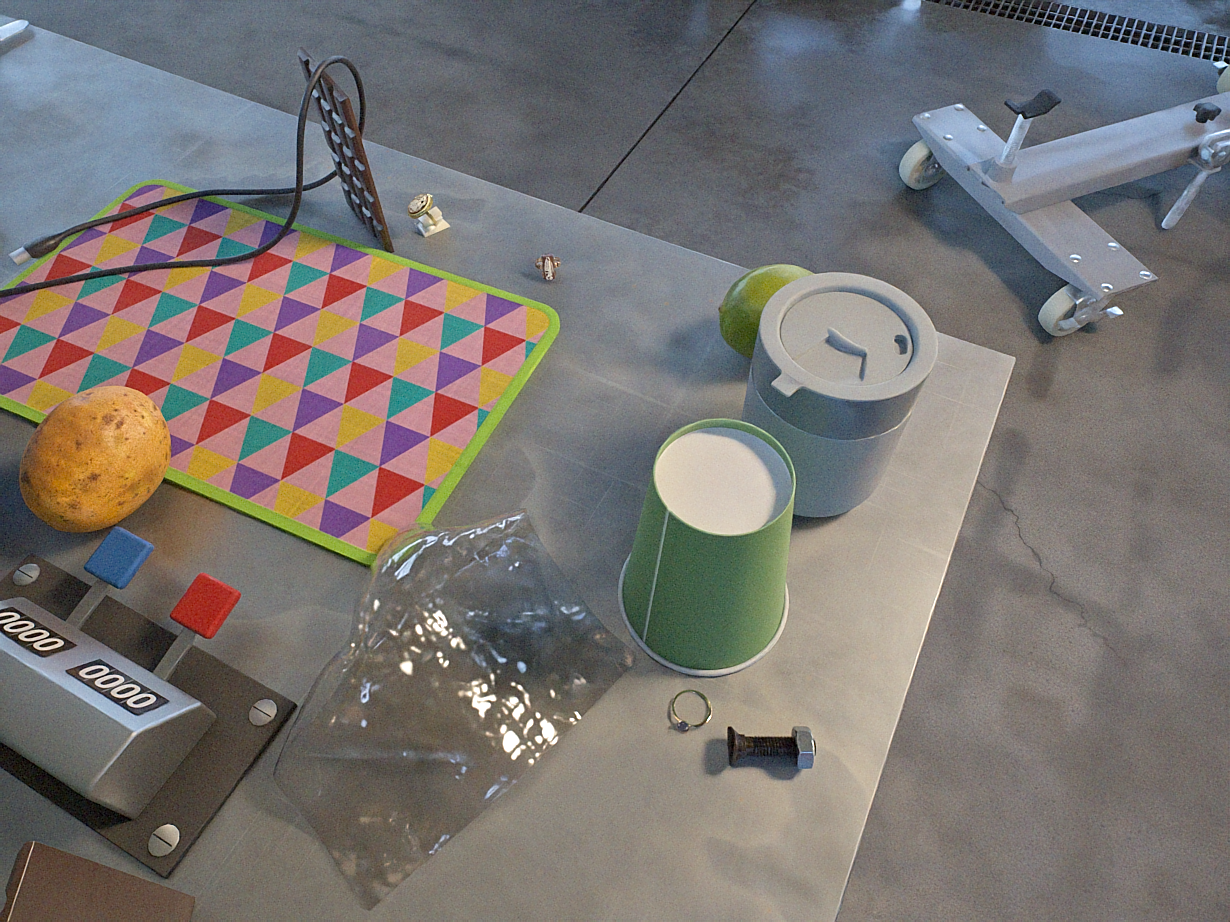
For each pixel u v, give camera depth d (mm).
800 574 449
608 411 516
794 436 408
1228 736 1204
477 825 378
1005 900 1085
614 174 1975
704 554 344
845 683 414
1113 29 2317
